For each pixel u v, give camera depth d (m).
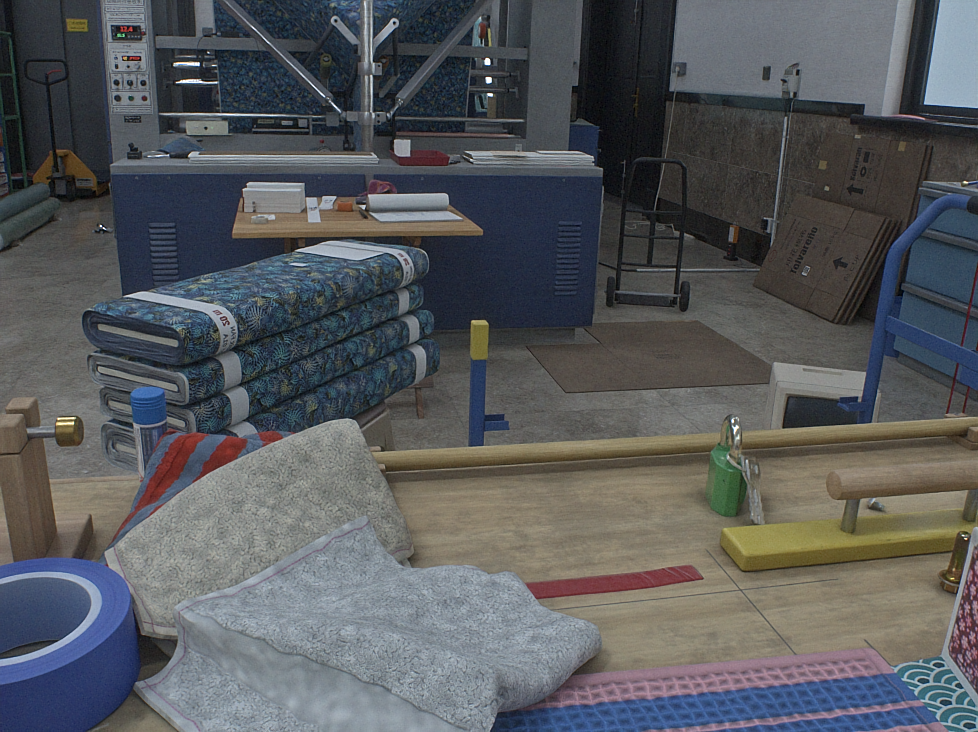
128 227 3.299
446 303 3.670
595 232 3.708
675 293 4.565
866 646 0.534
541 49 5.082
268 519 0.554
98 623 0.453
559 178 3.598
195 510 0.555
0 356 3.456
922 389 3.460
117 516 0.658
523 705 0.451
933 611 0.572
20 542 0.542
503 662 0.464
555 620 0.509
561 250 3.696
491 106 7.031
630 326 4.184
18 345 3.600
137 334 1.365
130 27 4.570
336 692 0.440
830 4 4.856
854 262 4.370
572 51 5.124
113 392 1.438
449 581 0.531
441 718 0.412
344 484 0.583
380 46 4.151
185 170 3.291
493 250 3.639
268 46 3.957
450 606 0.513
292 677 0.449
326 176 3.397
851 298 4.358
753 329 4.232
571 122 6.128
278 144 4.943
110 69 4.624
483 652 0.478
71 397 3.055
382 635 0.440
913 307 3.641
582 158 3.723
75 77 8.470
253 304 1.450
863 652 0.523
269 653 0.447
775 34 5.446
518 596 0.538
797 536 0.633
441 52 4.094
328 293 1.615
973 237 3.283
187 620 0.463
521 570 0.608
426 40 5.068
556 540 0.650
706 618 0.559
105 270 4.981
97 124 8.654
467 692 0.415
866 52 4.566
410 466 0.729
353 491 0.585
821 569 0.620
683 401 3.236
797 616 0.564
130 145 3.381
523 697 0.445
